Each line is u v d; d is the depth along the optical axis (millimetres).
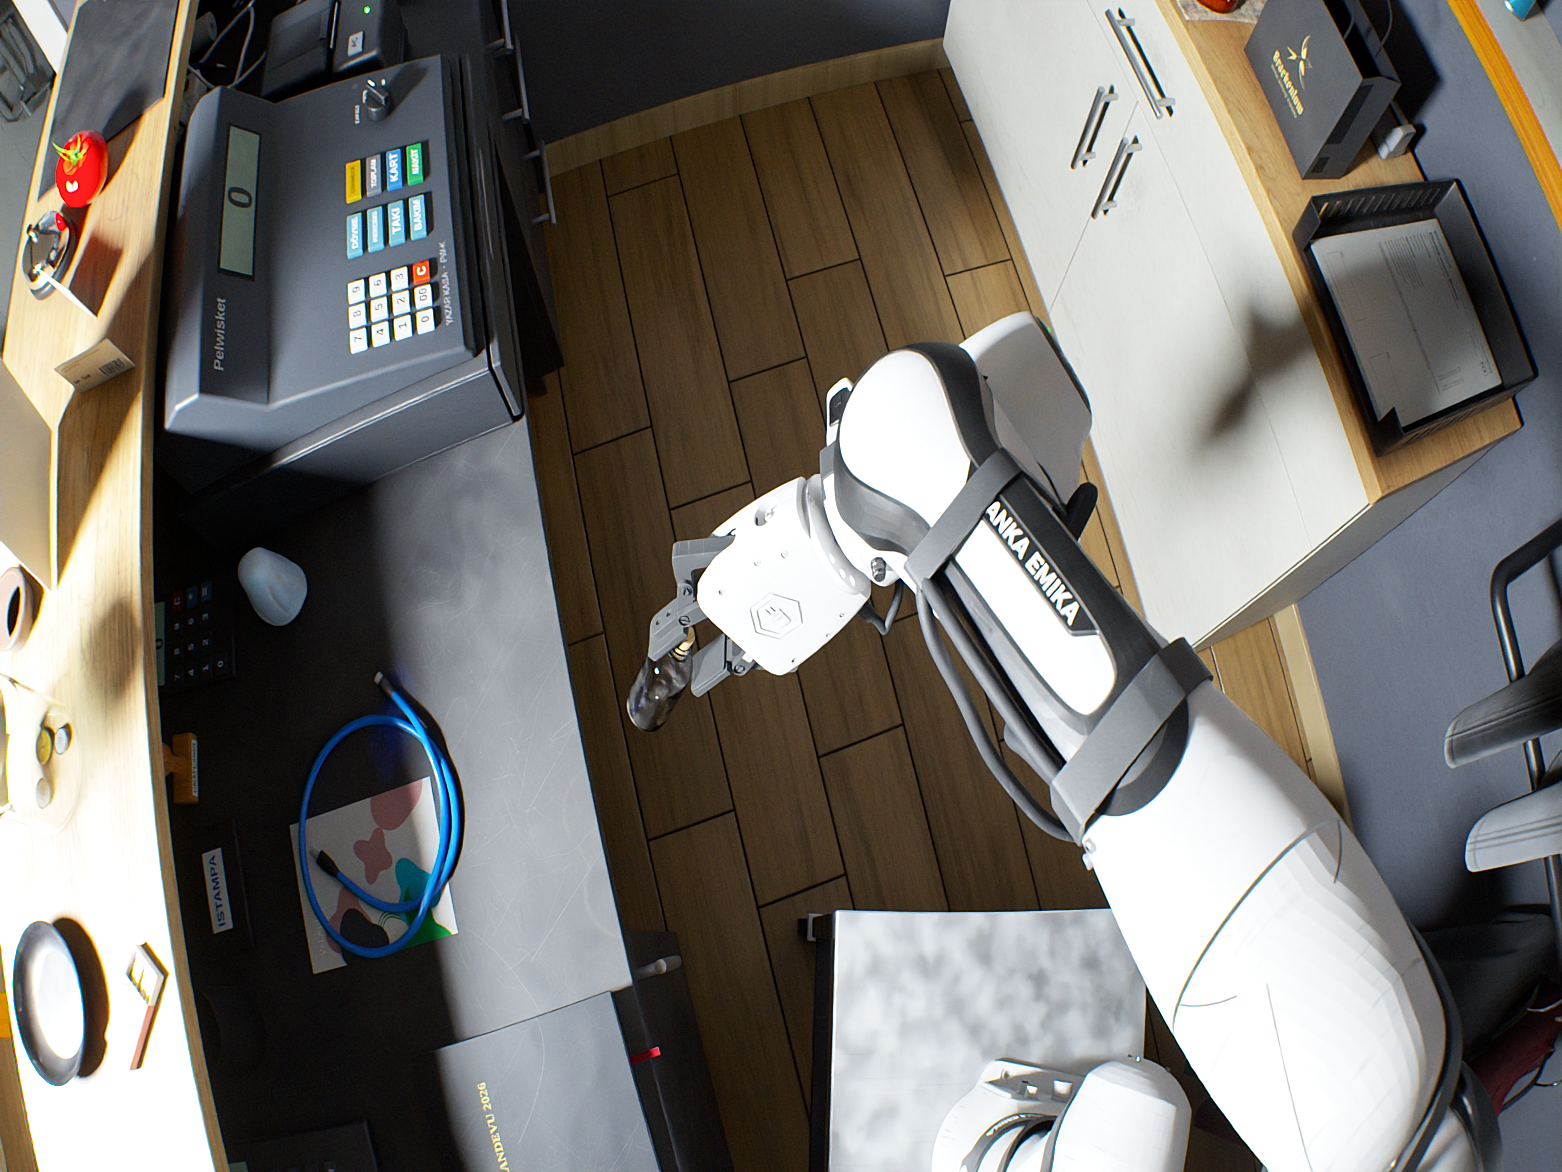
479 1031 799
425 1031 796
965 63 1800
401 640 881
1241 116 999
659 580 1696
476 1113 759
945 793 1628
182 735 825
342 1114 769
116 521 649
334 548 899
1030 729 378
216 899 793
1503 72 656
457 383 831
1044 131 1547
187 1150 535
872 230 1881
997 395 557
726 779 1621
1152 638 369
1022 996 964
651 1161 759
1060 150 1509
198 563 889
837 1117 929
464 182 881
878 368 488
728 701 1651
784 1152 1477
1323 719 1600
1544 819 573
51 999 543
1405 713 1342
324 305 788
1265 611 1496
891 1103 934
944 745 1647
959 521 423
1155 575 1542
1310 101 921
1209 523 1325
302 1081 773
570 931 826
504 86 1424
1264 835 329
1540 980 808
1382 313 932
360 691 867
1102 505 1763
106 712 610
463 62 924
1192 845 342
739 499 1736
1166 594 1515
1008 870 1601
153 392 699
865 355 1813
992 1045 951
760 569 647
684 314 1820
